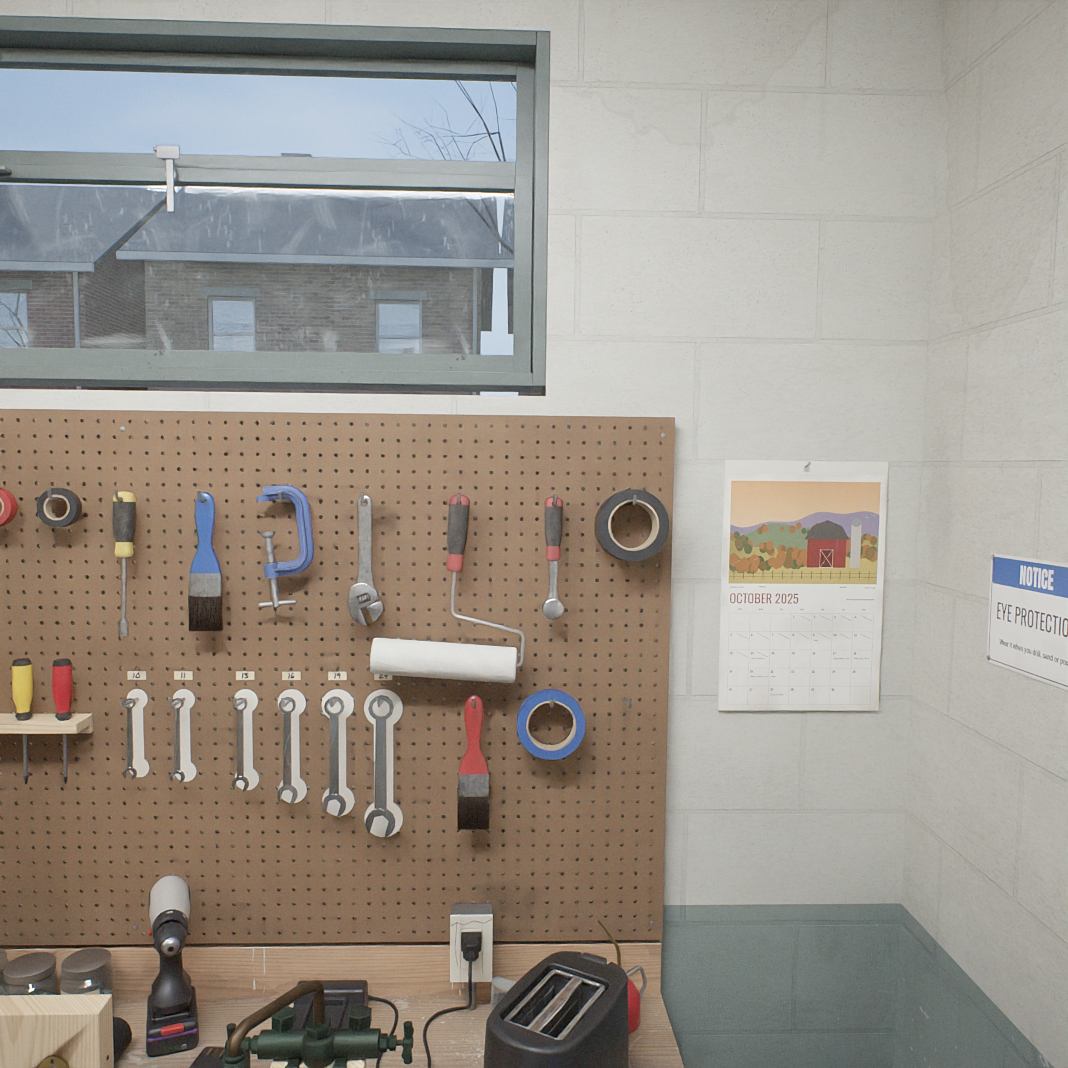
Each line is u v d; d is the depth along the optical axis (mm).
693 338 1493
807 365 1503
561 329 1484
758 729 1553
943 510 1450
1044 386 1188
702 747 1552
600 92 1454
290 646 1487
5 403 1461
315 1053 1135
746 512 1515
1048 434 1178
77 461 1450
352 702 1498
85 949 1495
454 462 1472
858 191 1482
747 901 1578
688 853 1567
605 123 1459
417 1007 1517
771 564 1523
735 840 1568
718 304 1490
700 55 1455
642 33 1449
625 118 1459
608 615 1502
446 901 1534
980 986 1331
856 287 1495
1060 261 1156
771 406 1507
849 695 1545
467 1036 1442
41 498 1412
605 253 1476
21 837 1498
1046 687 1178
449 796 1519
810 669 1539
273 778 1505
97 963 1454
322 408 1480
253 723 1496
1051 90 1178
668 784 1555
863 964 1596
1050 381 1175
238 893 1519
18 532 1456
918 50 1467
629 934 1551
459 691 1504
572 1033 1177
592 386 1493
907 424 1518
